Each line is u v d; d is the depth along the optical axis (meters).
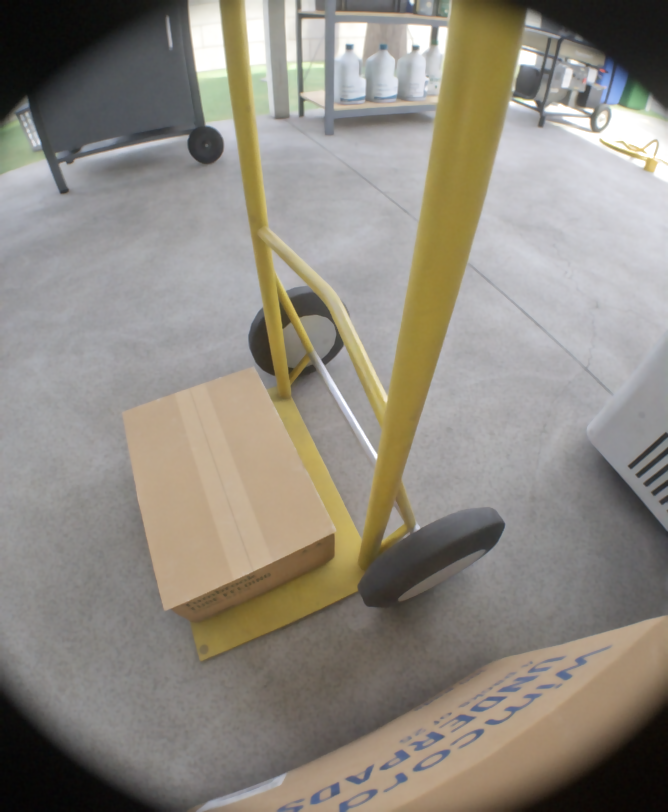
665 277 1.089
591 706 0.186
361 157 1.570
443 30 3.473
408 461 0.673
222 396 0.593
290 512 0.480
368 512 0.395
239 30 0.305
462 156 0.125
